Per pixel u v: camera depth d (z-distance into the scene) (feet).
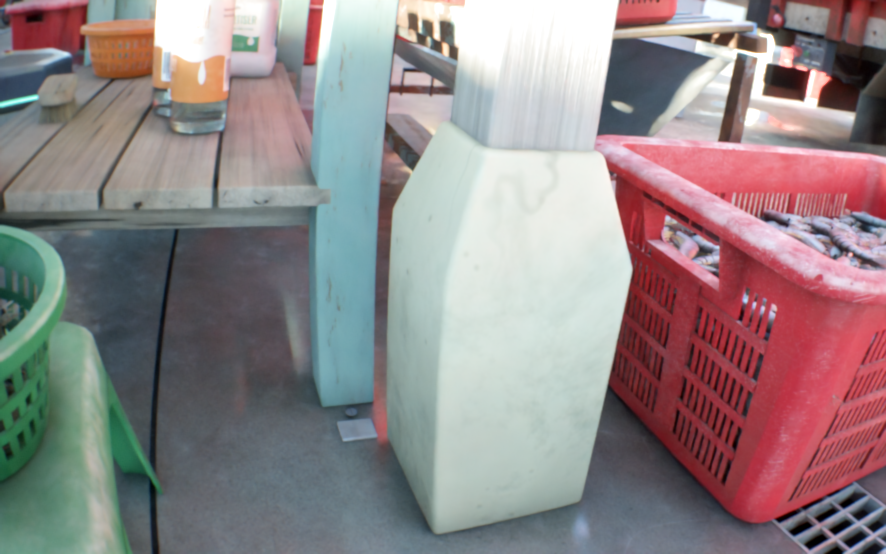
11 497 0.647
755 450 1.839
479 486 1.705
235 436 1.867
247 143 2.192
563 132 1.576
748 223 1.714
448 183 1.562
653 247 2.174
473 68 1.560
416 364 1.673
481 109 1.515
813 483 1.961
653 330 2.316
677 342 2.170
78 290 2.349
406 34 3.900
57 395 0.963
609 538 1.825
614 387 2.598
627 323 2.462
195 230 3.306
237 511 1.551
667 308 2.225
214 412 1.945
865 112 9.126
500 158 1.485
